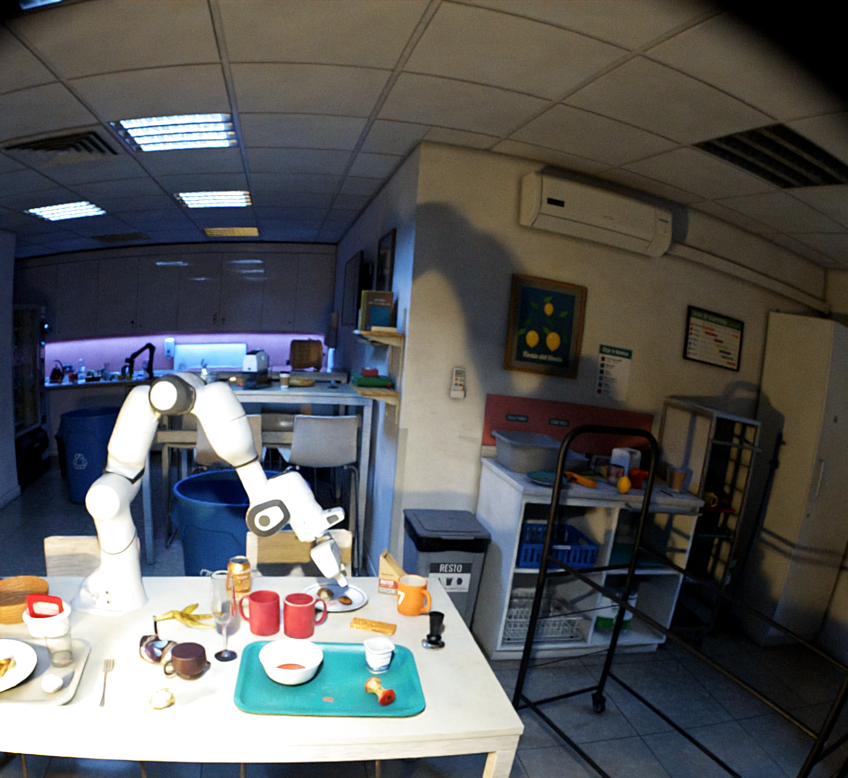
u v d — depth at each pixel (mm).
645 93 1365
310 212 4416
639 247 2591
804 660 3084
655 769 2214
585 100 1563
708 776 2156
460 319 2782
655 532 3126
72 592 1703
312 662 1405
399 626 1665
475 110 1871
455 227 2579
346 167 2977
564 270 2728
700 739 2393
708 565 3164
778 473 3042
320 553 1483
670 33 927
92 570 2001
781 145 1416
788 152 1438
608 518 2757
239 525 2487
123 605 1605
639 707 2630
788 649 3213
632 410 3096
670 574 2988
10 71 1152
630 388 3041
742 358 3039
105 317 6217
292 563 2167
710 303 2874
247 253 6191
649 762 2257
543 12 993
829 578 3091
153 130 2155
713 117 1374
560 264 2712
